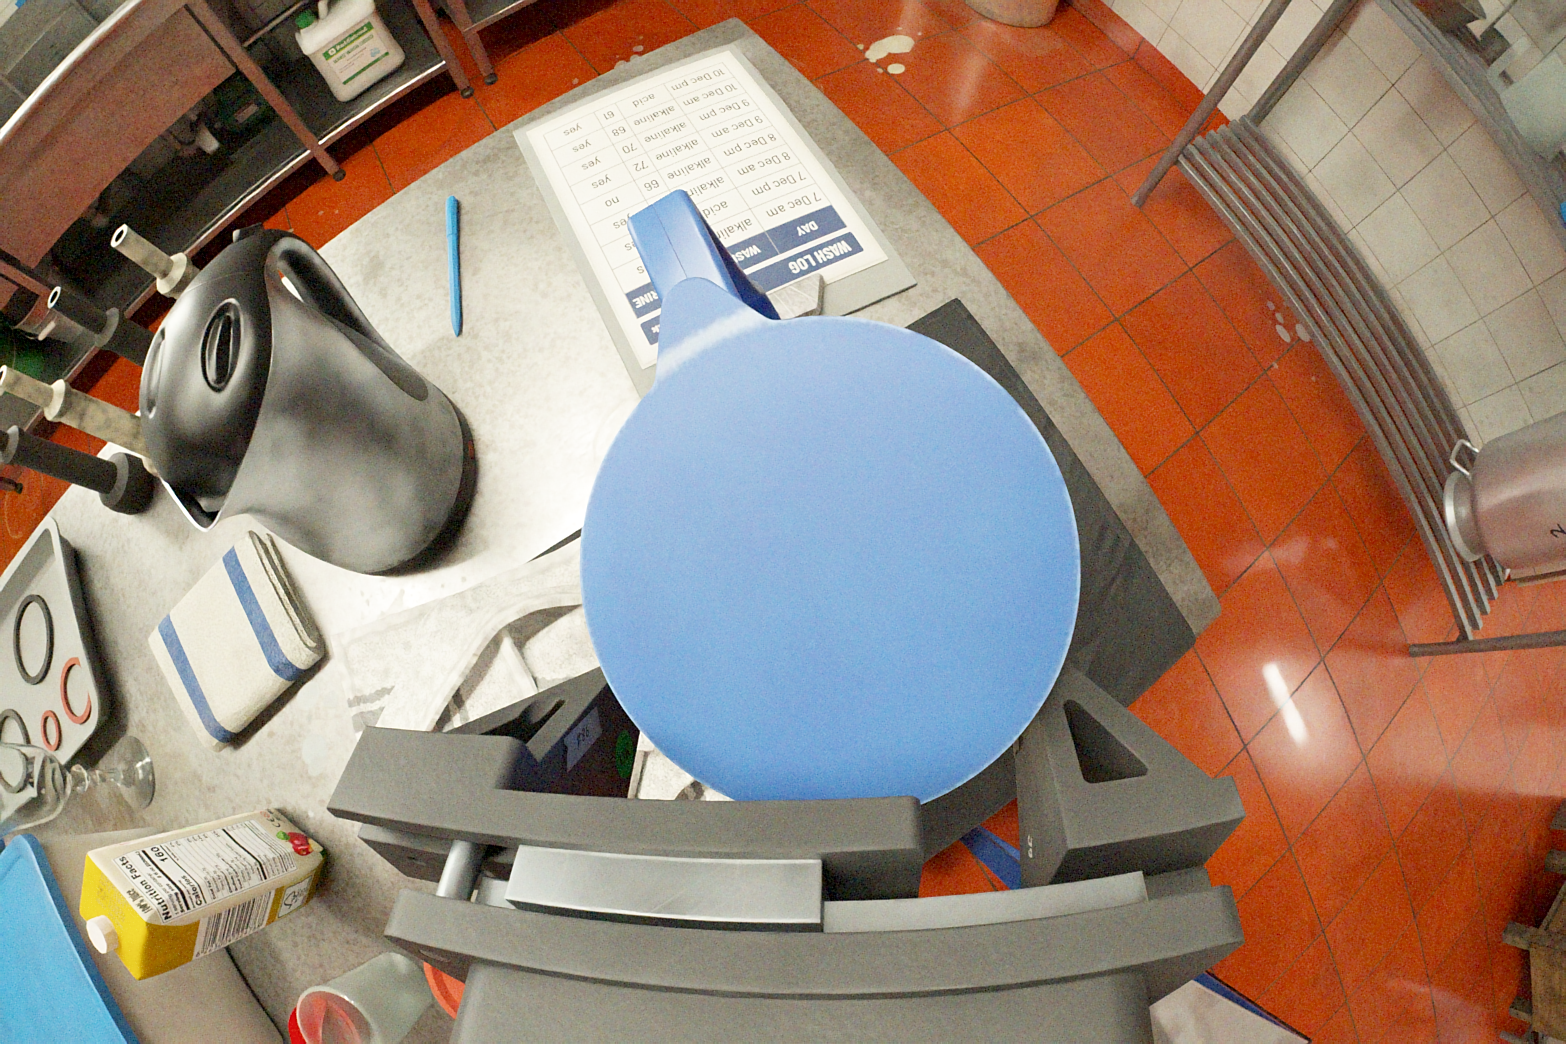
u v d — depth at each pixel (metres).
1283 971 1.051
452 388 0.474
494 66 1.610
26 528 1.417
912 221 0.485
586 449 0.459
